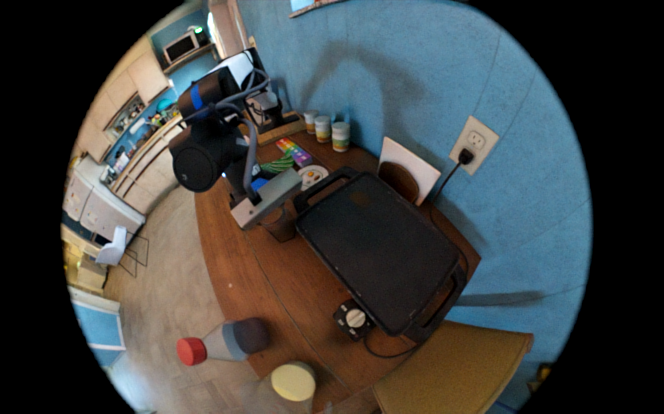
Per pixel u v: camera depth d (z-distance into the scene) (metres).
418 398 0.184
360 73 0.286
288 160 0.484
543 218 0.106
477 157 0.199
